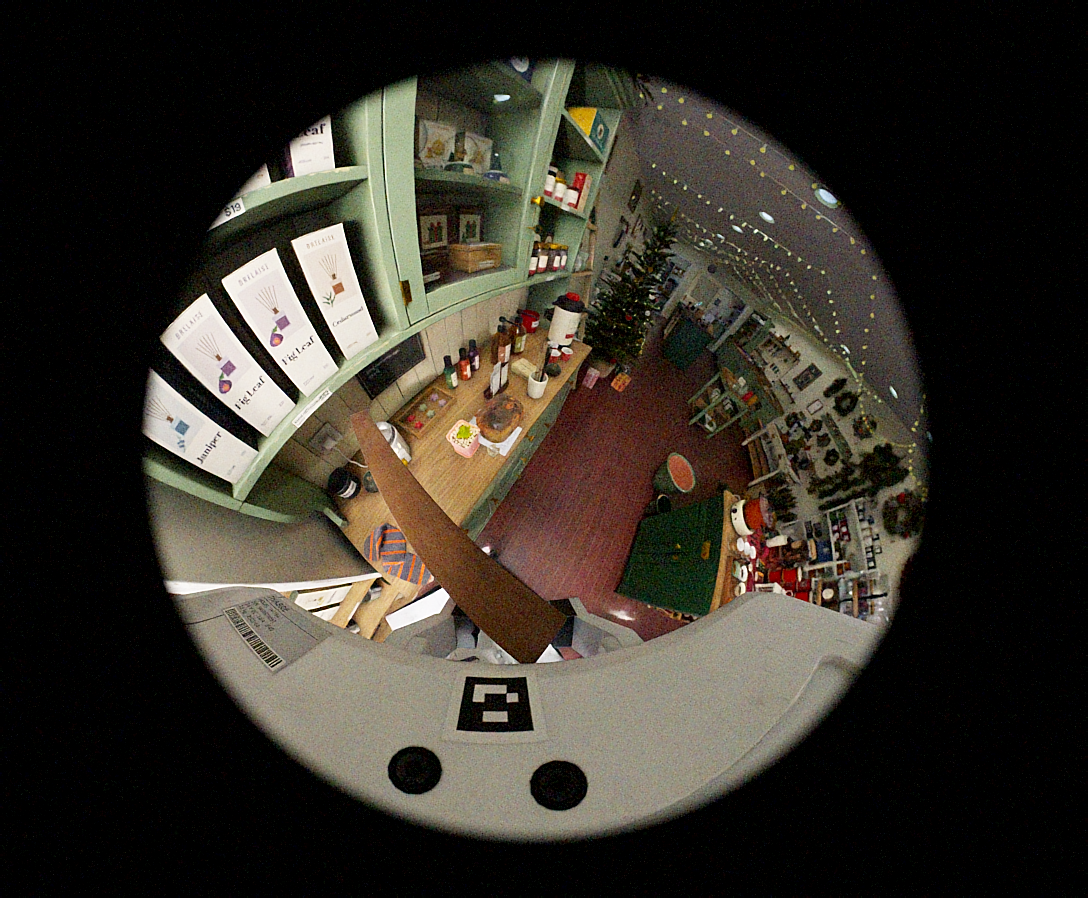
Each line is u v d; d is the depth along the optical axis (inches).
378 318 11.31
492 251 14.56
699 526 32.29
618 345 73.21
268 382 4.65
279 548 6.45
